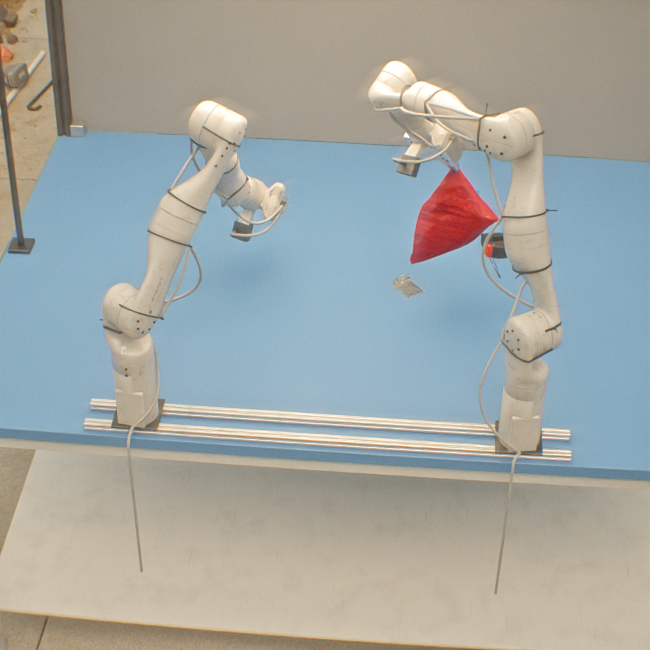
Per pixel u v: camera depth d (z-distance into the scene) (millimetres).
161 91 4129
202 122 2925
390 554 3830
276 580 3752
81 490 4005
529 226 2863
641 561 3809
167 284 2999
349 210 3902
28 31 6731
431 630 3621
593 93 4012
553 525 3917
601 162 4121
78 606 3666
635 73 3961
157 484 4029
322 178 4028
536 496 4007
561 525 3917
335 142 4537
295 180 4018
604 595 3714
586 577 3765
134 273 3663
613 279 3668
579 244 3790
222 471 4075
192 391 3304
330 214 3885
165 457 3219
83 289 3607
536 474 3156
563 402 3287
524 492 4019
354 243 3779
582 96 4021
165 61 4068
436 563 3805
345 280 3649
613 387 3330
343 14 3934
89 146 4156
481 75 4011
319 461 3185
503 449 3122
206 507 3961
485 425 3192
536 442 3106
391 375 3357
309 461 3188
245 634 3879
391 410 3260
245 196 3251
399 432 3202
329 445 3157
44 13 6887
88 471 4066
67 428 3197
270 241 3782
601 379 3352
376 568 3789
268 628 3621
